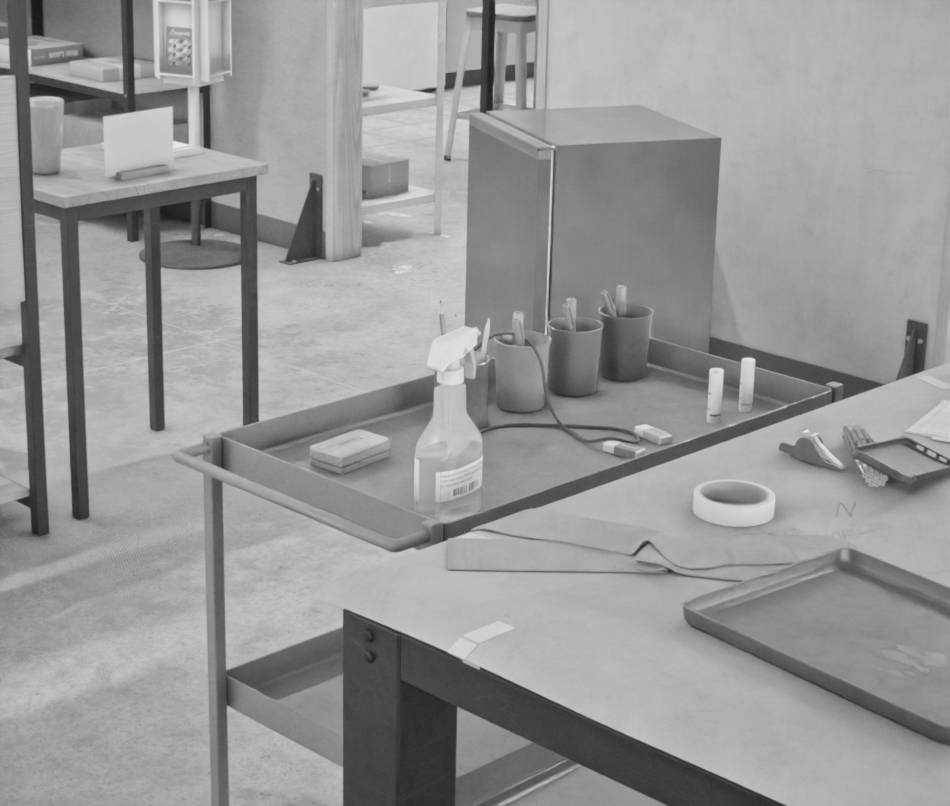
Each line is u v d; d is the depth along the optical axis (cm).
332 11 673.8
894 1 521.2
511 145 489.4
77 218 444.9
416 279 681.3
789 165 556.0
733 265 577.4
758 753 178.1
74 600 422.5
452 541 223.1
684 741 180.8
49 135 456.8
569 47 603.8
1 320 621.9
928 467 246.6
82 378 456.4
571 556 219.9
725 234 577.0
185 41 672.8
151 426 527.1
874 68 529.9
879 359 548.5
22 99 424.9
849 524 231.6
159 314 517.5
